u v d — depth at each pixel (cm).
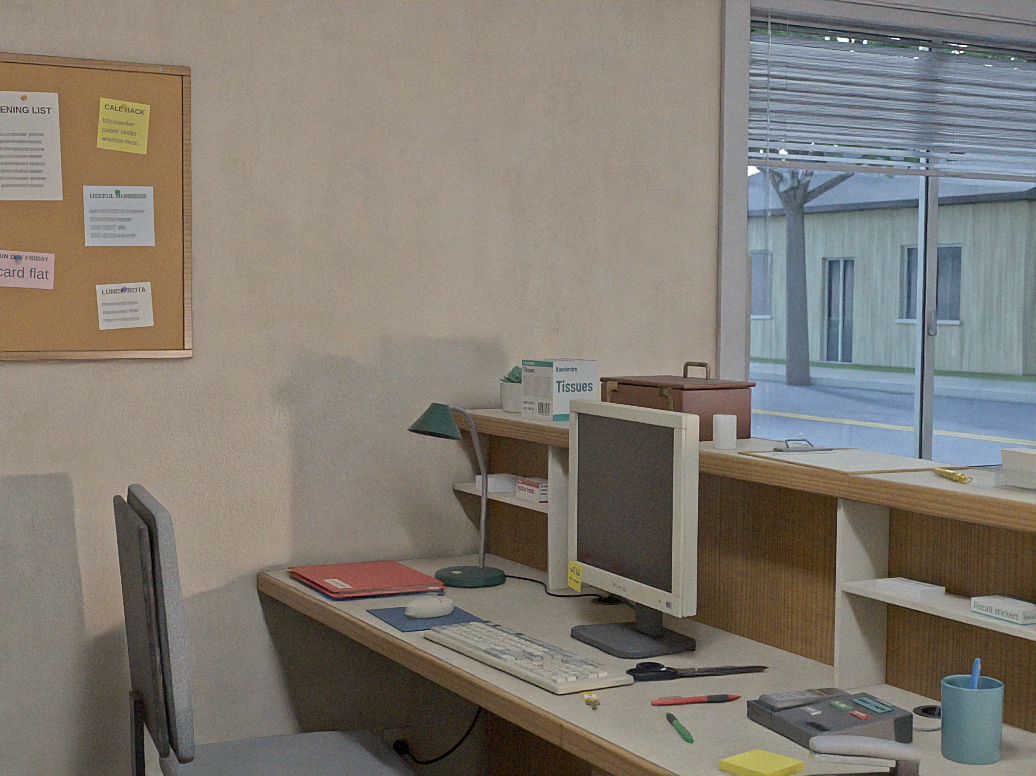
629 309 371.8
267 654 332.7
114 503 288.1
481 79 349.3
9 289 301.2
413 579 313.9
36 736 310.1
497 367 355.5
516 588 314.6
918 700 230.0
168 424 319.4
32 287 303.1
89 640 314.1
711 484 279.0
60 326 306.3
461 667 248.0
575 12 359.9
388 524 344.6
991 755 198.6
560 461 312.2
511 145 353.9
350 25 333.4
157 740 258.6
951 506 211.1
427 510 349.1
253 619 330.7
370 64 336.2
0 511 304.2
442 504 350.8
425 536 349.2
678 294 378.4
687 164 377.5
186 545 322.7
